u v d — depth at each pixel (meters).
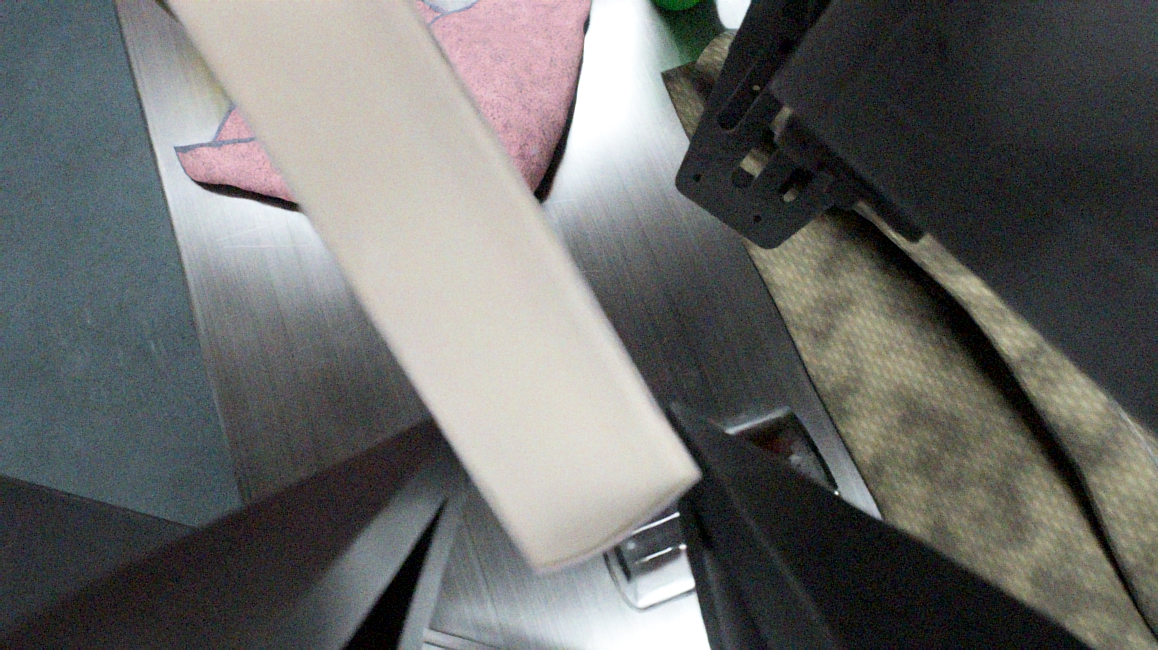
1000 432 0.368
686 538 0.093
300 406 0.391
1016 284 0.065
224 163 0.405
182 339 1.321
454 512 0.094
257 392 0.393
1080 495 0.357
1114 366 0.059
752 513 0.066
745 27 0.182
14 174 1.415
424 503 0.079
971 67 0.069
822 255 0.394
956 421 0.371
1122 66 0.059
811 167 0.095
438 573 0.088
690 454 0.089
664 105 0.423
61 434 1.290
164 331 1.326
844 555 0.058
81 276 1.359
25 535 0.335
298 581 0.053
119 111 1.437
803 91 0.088
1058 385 0.337
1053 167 0.063
